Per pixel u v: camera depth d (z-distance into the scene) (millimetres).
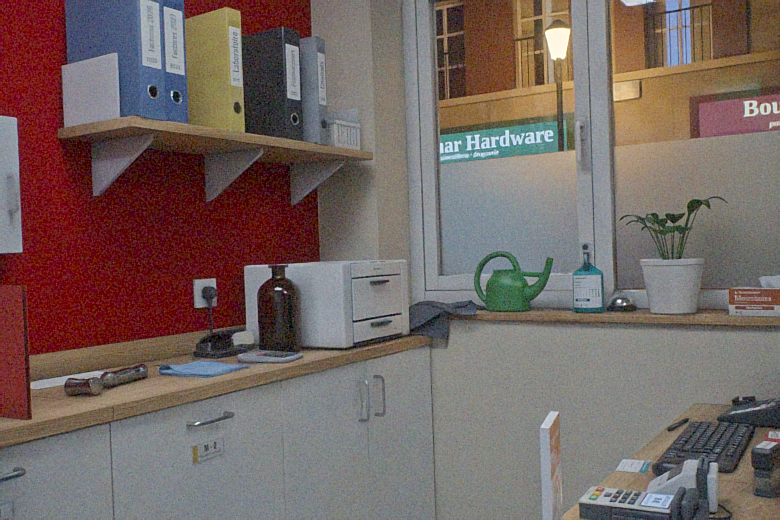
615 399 2245
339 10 2716
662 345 2170
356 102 2691
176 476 1650
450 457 2539
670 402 2164
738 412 1852
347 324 2213
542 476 986
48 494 1402
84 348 1962
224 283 2397
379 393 2299
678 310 2171
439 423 2557
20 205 1844
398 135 2782
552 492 990
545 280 2416
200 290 2294
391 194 2735
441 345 2544
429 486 2531
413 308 2568
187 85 2139
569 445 2323
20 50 1852
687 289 2163
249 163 2240
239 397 1812
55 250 1918
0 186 1726
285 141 2230
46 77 1907
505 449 2434
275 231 2599
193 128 1939
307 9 2766
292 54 2269
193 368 1917
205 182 2335
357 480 2198
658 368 2178
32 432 1368
